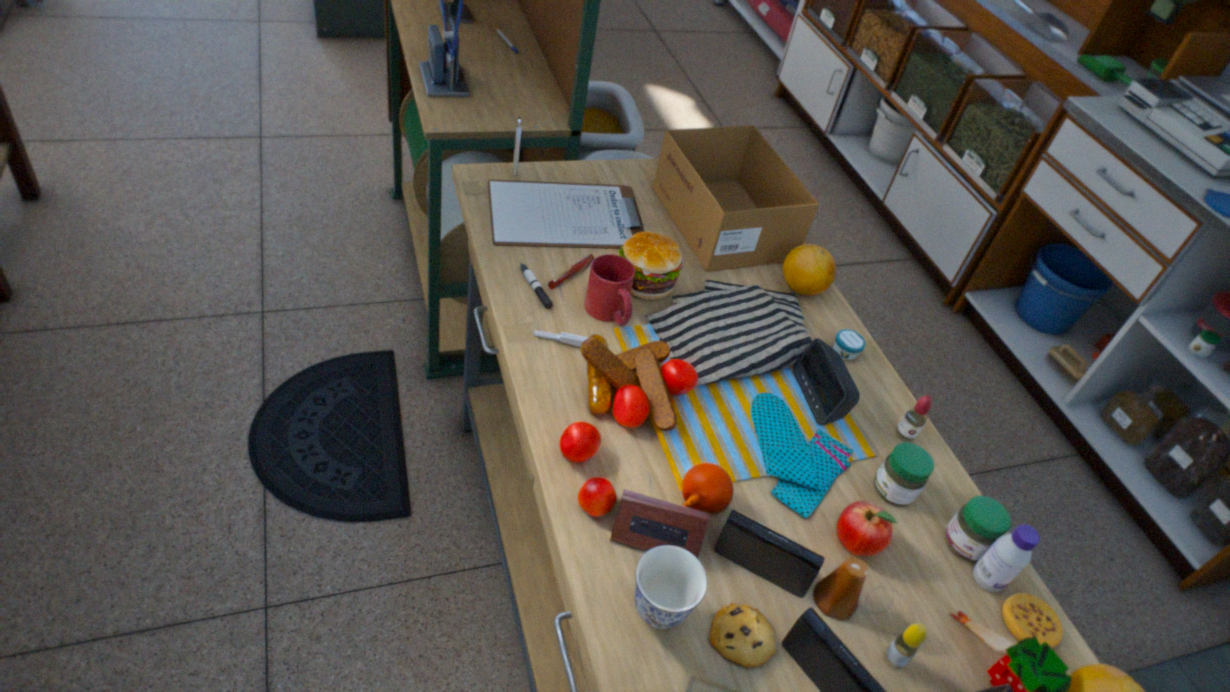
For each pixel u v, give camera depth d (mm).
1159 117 2406
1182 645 2248
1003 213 2873
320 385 2393
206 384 2337
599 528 1211
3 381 2234
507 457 2082
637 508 1176
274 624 1888
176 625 1850
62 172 2885
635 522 1181
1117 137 2394
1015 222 2867
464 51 2235
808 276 1616
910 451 1308
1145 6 2844
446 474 2253
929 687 1118
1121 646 2214
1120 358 2589
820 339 1461
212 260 2695
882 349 2926
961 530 1254
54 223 2698
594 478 1217
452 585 2026
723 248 1653
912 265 3328
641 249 1551
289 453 2213
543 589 1842
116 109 3200
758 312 1564
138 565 1934
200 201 2895
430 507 2172
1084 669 1094
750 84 4252
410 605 1972
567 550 1177
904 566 1251
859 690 1030
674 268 1559
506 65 2217
